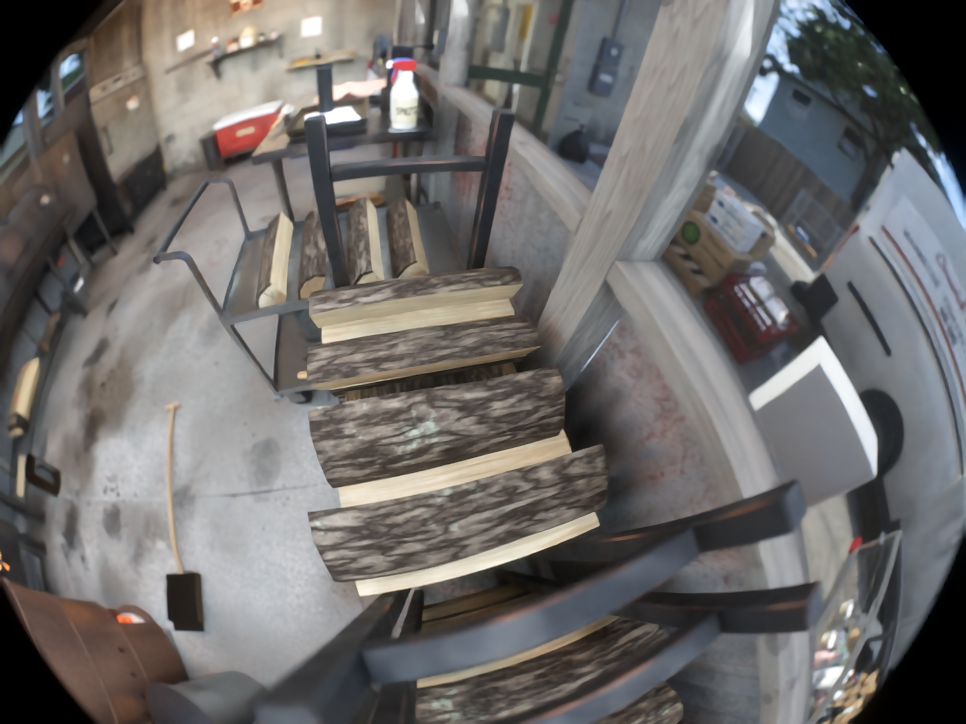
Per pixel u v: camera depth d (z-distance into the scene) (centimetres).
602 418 63.3
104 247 172.1
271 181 232.3
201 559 84.2
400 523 36.1
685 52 17.0
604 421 62.1
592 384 65.0
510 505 39.6
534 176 55.3
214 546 89.1
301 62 193.1
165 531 84.5
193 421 114.6
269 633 76.3
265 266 78.4
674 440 44.2
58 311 94.1
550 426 50.5
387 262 94.1
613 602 17.6
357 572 35.0
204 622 69.1
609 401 61.5
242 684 53.4
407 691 20.3
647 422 50.9
